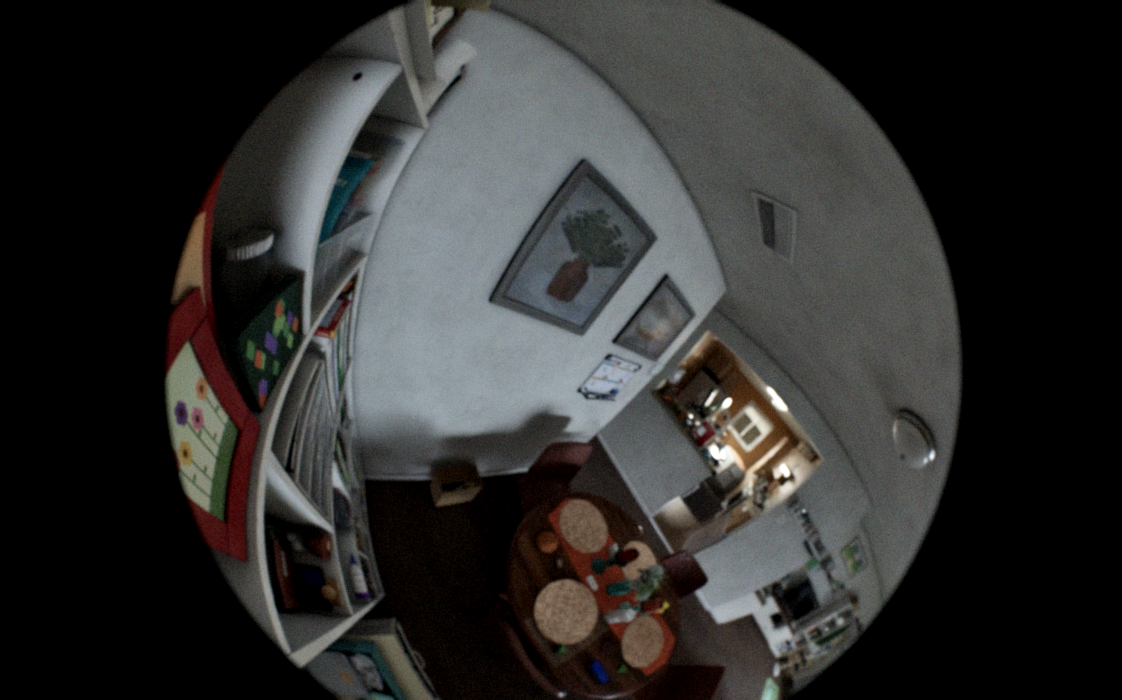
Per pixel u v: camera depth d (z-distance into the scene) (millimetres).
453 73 141
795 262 518
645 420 2810
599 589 812
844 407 732
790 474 2352
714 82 133
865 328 301
